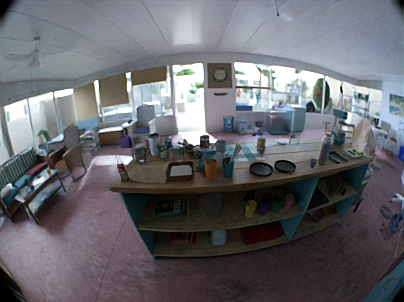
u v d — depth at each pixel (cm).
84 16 101.0
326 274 74.3
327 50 238.0
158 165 103.5
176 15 171.8
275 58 393.7
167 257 120.5
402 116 183.0
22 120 242.4
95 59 272.0
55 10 55.5
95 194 203.4
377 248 61.8
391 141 231.2
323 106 454.6
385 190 132.3
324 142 83.9
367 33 90.2
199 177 89.5
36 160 207.0
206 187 81.4
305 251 107.5
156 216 107.0
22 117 240.6
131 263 108.4
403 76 112.2
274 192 129.2
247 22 197.6
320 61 338.0
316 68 400.0
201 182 84.8
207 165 83.7
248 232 134.5
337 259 83.0
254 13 163.9
